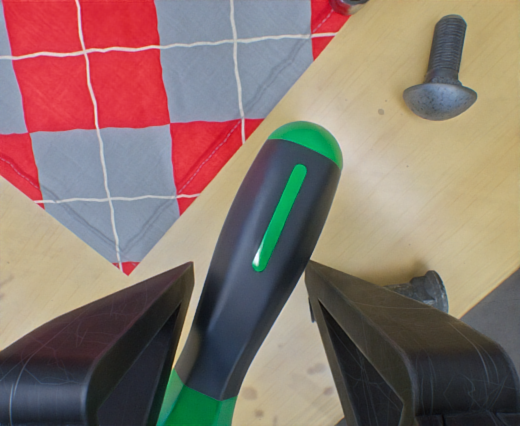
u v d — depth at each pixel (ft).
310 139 0.403
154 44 0.632
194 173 0.684
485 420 0.220
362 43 0.623
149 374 0.350
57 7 0.623
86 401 0.215
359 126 0.656
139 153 0.678
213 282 0.409
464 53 0.621
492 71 0.626
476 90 0.634
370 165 0.671
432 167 0.668
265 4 0.611
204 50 0.631
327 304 0.385
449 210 0.686
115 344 0.251
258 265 0.388
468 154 0.661
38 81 0.654
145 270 0.738
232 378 0.397
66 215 0.713
